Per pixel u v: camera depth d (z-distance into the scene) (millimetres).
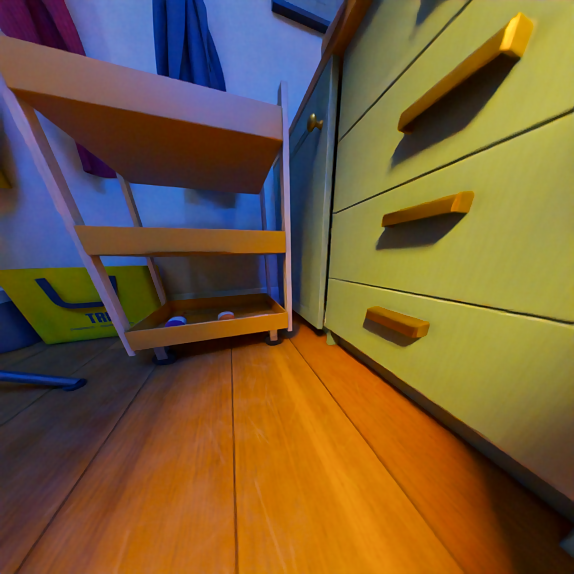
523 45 133
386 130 251
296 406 329
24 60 226
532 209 143
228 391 370
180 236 349
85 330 611
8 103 240
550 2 123
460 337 203
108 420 308
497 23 146
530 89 136
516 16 125
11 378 343
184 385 390
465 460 237
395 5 216
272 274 915
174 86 274
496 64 150
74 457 251
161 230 336
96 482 222
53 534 180
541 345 149
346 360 471
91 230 305
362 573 154
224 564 160
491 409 187
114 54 512
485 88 157
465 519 185
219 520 187
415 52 204
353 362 462
